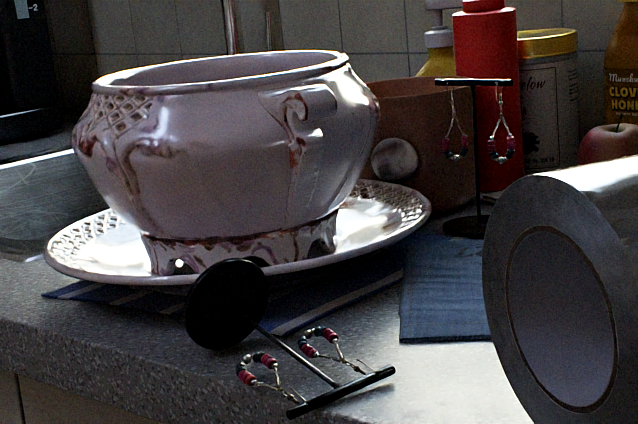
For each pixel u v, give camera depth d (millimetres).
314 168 727
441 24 1133
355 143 768
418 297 729
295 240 782
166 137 720
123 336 721
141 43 1602
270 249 774
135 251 867
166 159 723
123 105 746
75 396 821
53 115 1604
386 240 743
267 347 674
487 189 1010
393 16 1277
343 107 756
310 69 749
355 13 1314
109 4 1630
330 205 781
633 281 437
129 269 818
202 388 644
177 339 704
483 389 583
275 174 731
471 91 866
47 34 1587
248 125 718
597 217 451
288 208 749
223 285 661
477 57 983
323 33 1356
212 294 658
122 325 742
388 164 923
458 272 774
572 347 530
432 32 1129
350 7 1317
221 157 717
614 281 448
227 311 668
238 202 737
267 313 734
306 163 720
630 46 989
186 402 658
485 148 1001
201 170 720
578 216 462
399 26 1274
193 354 675
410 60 1274
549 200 480
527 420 543
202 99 724
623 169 478
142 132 728
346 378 615
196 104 723
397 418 558
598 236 452
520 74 1032
